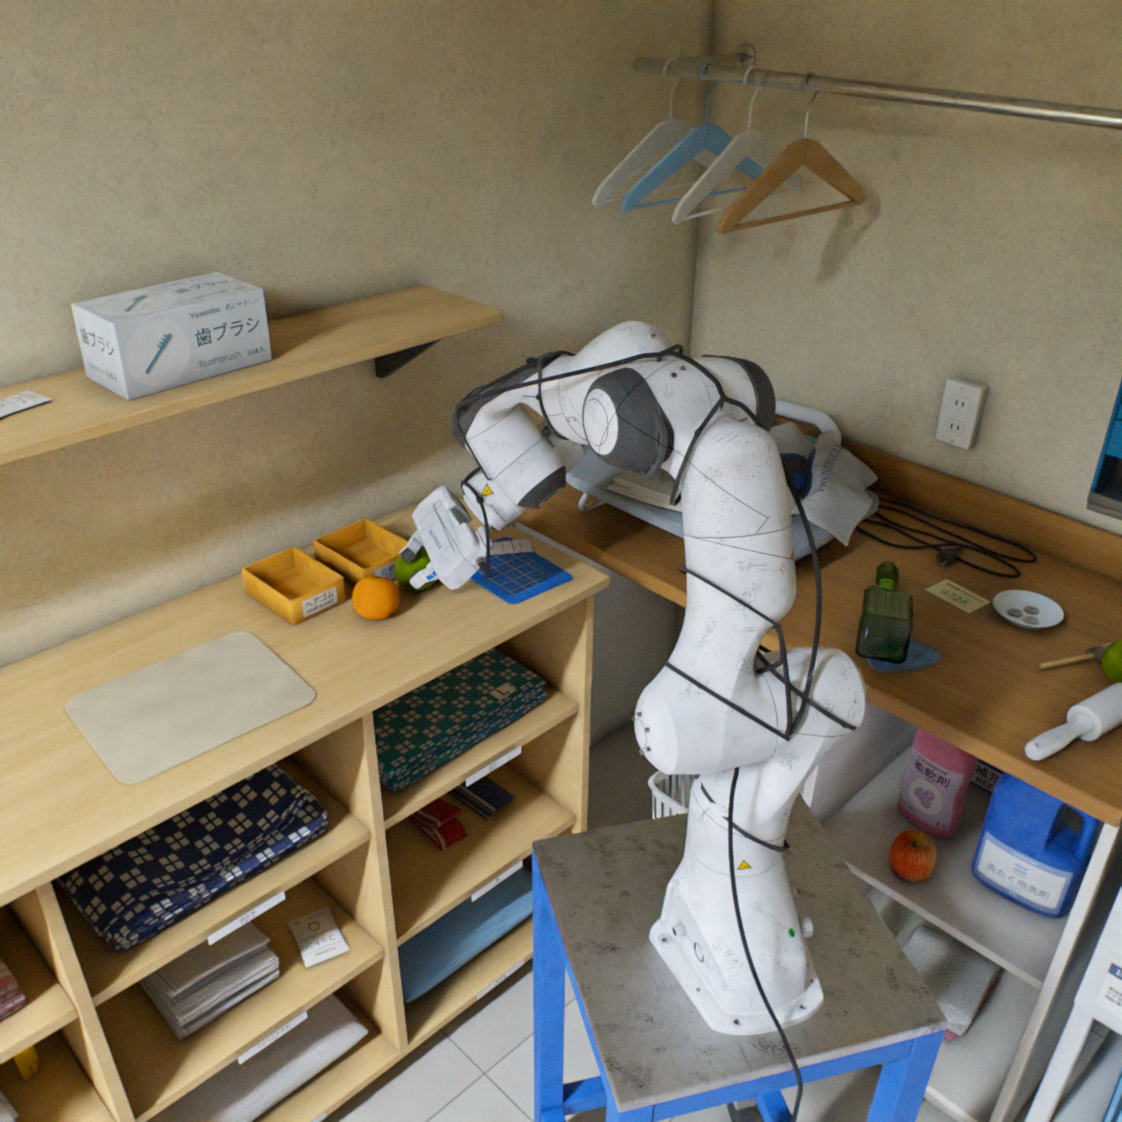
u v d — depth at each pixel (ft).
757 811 3.689
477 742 5.813
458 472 6.563
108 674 4.866
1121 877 5.268
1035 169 5.581
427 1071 6.338
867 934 4.166
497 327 6.341
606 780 8.223
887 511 6.711
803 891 4.357
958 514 6.594
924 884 5.703
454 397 6.307
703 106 6.898
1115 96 5.177
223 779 4.277
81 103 4.246
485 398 4.566
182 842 4.926
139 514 5.127
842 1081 6.299
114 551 5.104
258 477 5.537
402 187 5.497
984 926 5.454
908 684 5.136
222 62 4.590
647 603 8.391
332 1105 5.834
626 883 4.389
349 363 4.839
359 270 5.502
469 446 4.773
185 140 4.606
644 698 3.539
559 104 6.033
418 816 6.426
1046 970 5.213
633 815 7.894
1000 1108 5.604
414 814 6.451
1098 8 5.089
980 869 5.669
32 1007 4.327
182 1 4.372
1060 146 5.449
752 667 3.466
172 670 4.888
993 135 5.676
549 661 6.218
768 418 3.719
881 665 5.267
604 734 8.666
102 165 4.397
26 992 4.389
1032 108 4.568
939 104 4.862
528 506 4.829
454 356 6.186
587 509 6.646
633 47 6.269
